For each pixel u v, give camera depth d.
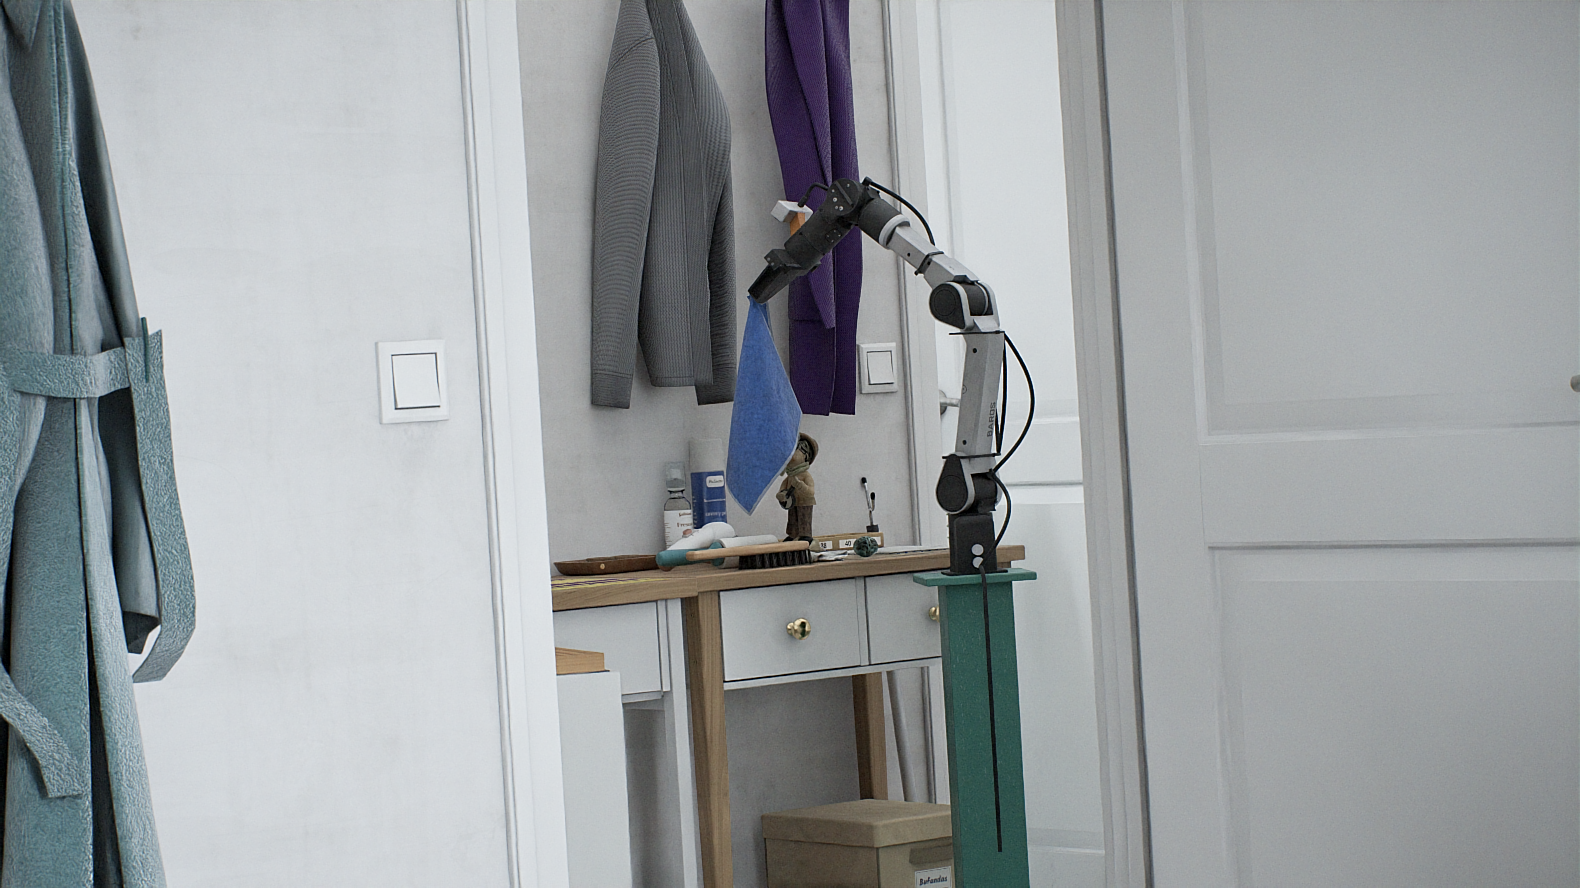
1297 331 4.469
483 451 4.096
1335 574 4.447
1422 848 4.367
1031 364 7.850
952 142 8.000
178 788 3.852
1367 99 4.370
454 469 4.072
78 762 3.597
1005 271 7.893
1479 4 4.242
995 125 7.893
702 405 6.462
